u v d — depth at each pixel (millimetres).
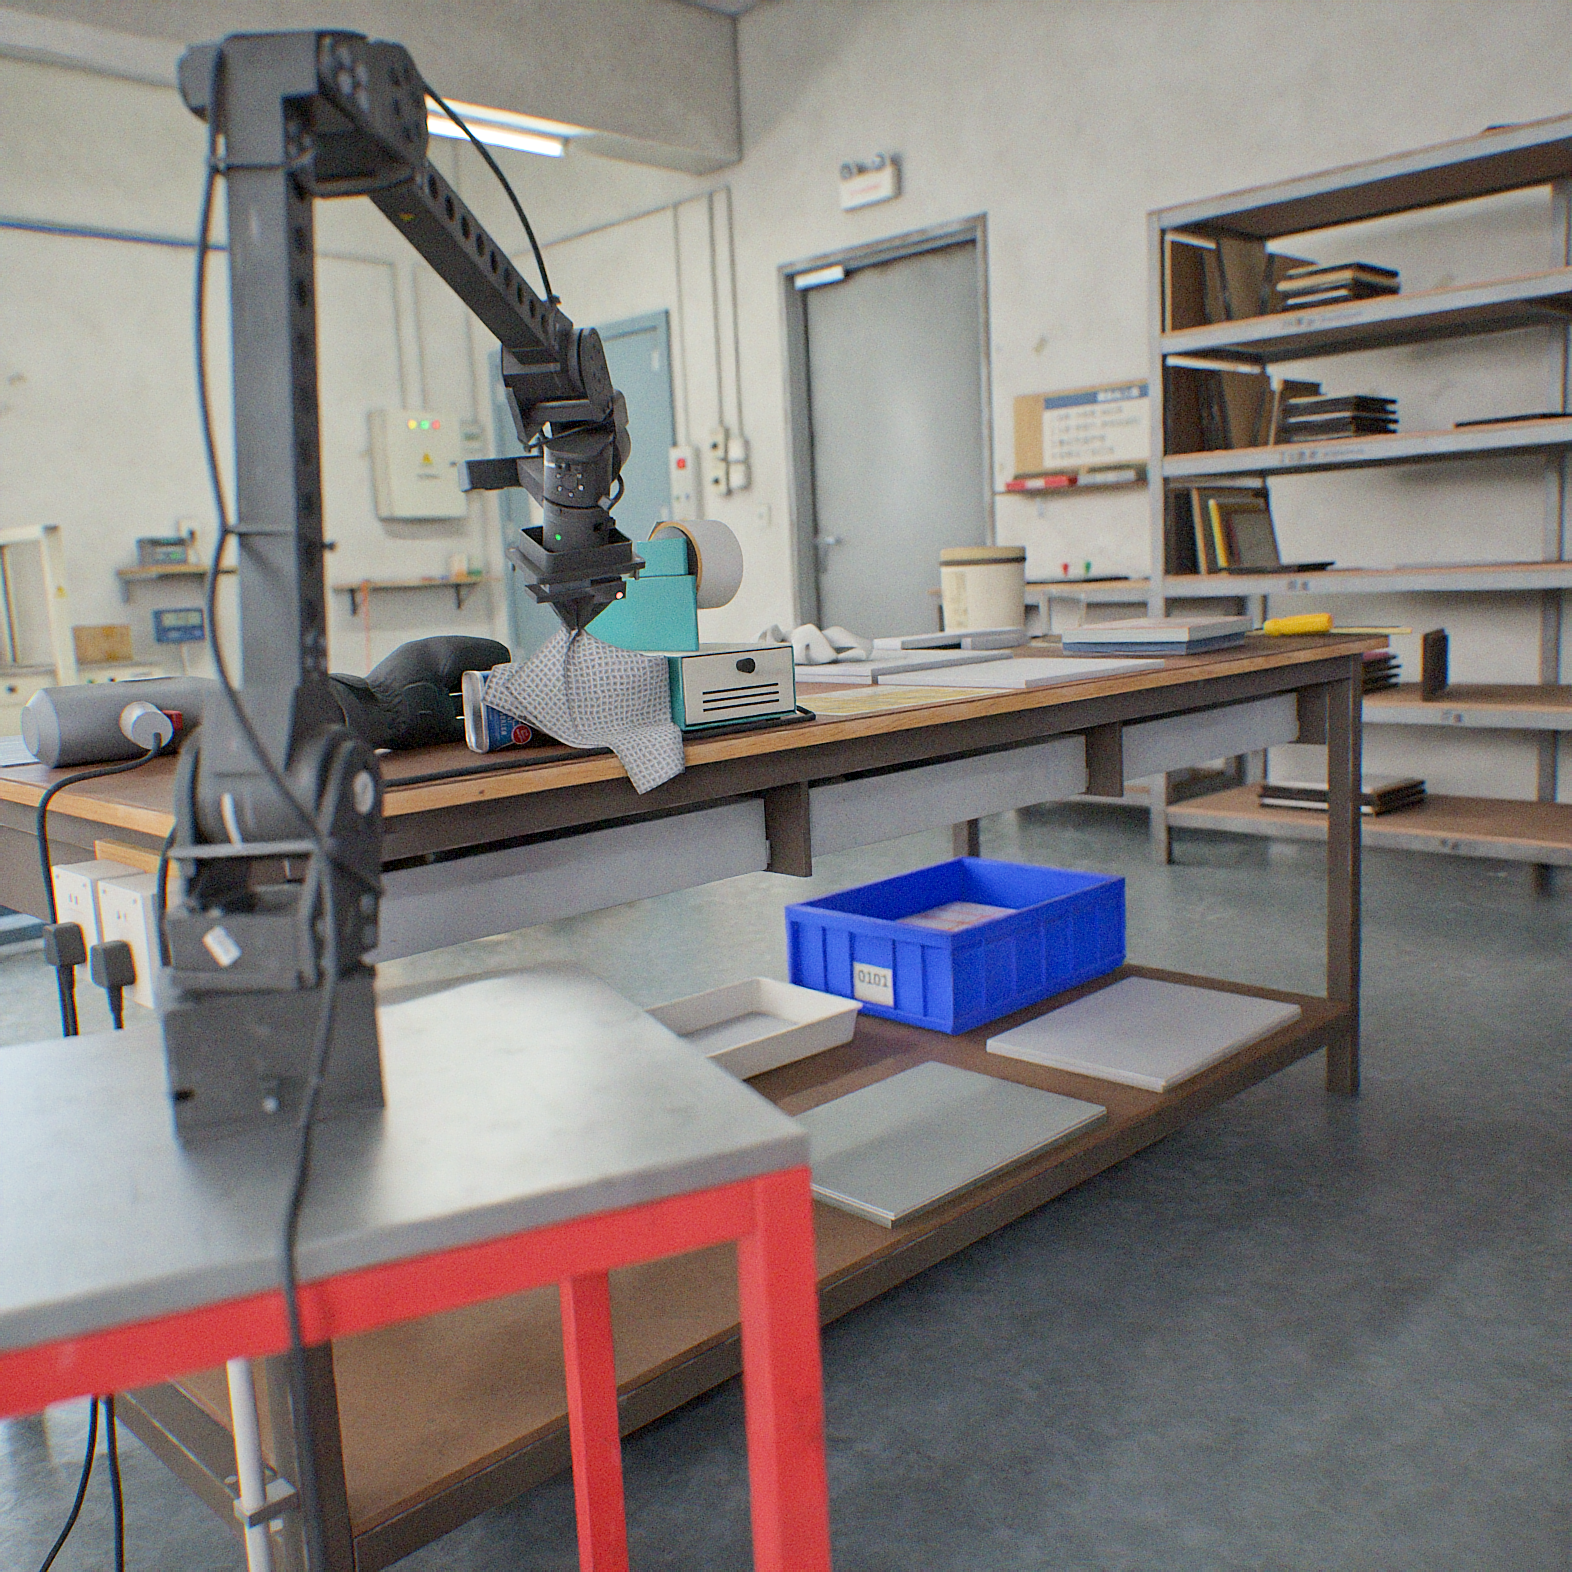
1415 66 4256
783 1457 686
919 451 5865
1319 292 3837
